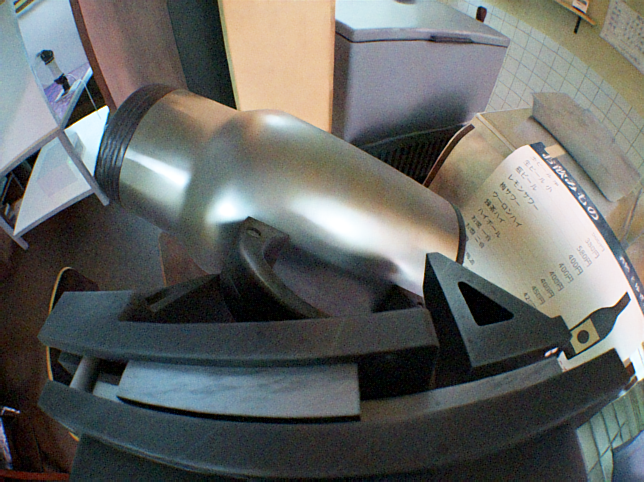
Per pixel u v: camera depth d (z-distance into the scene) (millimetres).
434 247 116
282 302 73
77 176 1652
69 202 1589
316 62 339
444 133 634
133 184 103
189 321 74
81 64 1718
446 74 481
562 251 258
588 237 238
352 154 119
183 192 105
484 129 340
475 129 351
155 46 424
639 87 579
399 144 607
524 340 59
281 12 263
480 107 600
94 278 1514
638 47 456
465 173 362
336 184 108
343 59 417
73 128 2077
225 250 107
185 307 73
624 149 828
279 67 325
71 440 945
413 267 113
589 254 233
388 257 111
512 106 1474
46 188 1523
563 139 314
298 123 117
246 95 340
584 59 829
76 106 2522
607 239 233
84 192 1614
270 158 102
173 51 453
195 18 258
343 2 457
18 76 724
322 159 109
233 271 83
